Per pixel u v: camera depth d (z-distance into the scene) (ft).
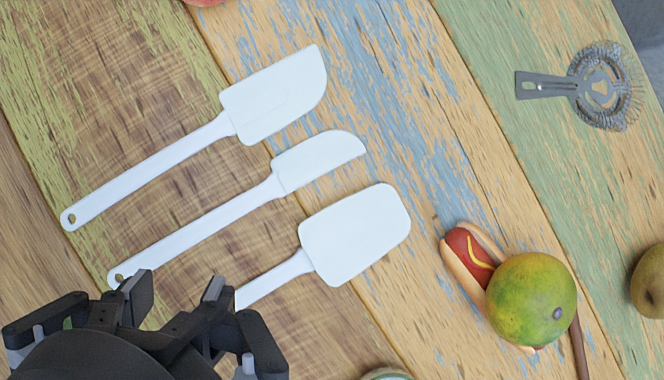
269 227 1.486
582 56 1.778
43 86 1.235
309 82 1.475
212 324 0.773
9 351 0.590
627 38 1.854
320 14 1.498
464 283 1.607
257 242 1.477
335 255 1.504
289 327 1.518
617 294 1.897
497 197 1.712
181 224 1.402
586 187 1.821
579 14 1.780
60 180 1.272
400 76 1.587
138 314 0.847
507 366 1.763
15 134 1.212
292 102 1.461
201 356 0.679
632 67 1.866
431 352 1.669
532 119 1.737
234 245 1.455
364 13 1.540
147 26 1.333
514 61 1.706
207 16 1.390
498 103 1.694
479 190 1.691
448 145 1.649
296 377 1.531
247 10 1.427
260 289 1.457
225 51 1.416
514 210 1.735
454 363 1.697
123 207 1.343
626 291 1.910
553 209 1.782
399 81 1.587
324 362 1.557
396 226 1.558
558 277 1.463
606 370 1.908
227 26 1.412
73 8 1.248
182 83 1.380
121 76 1.318
